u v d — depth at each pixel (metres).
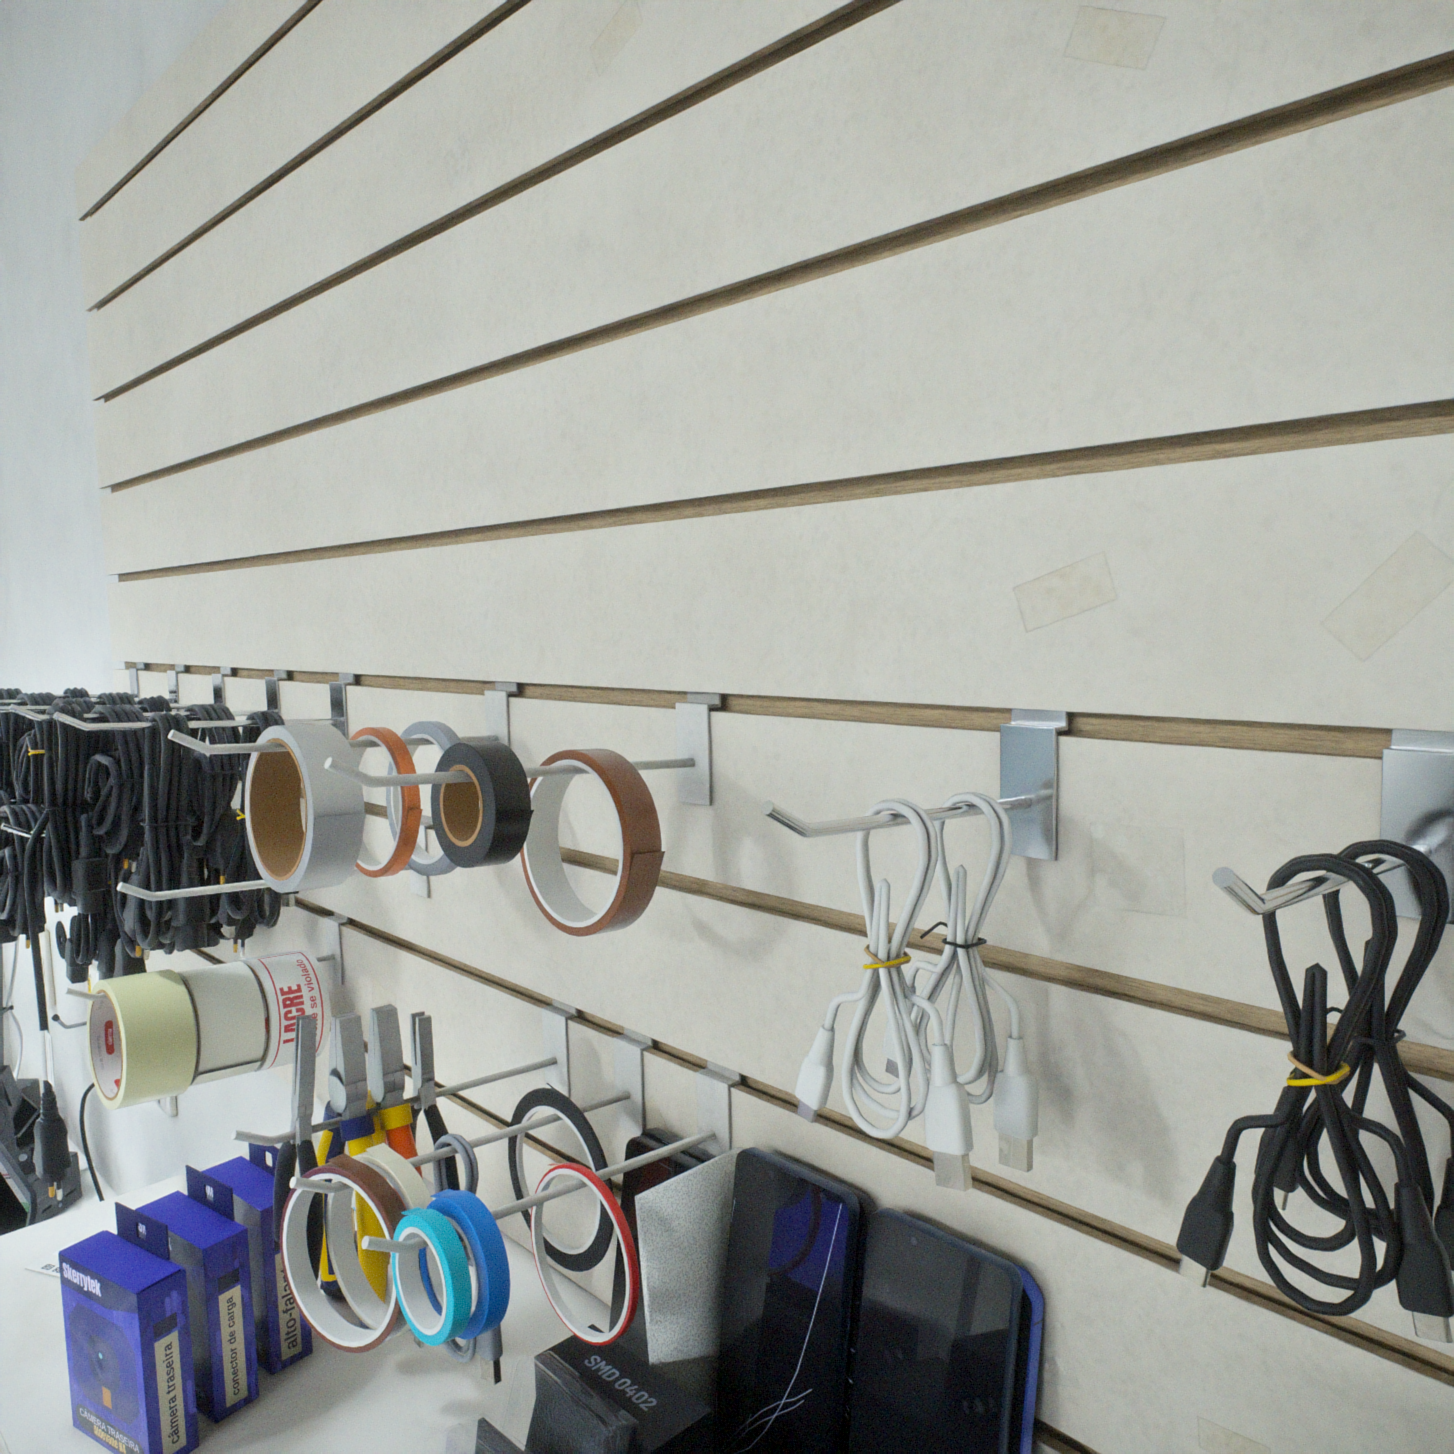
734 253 0.547
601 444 0.633
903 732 0.498
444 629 0.775
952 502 0.469
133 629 1.267
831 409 0.511
